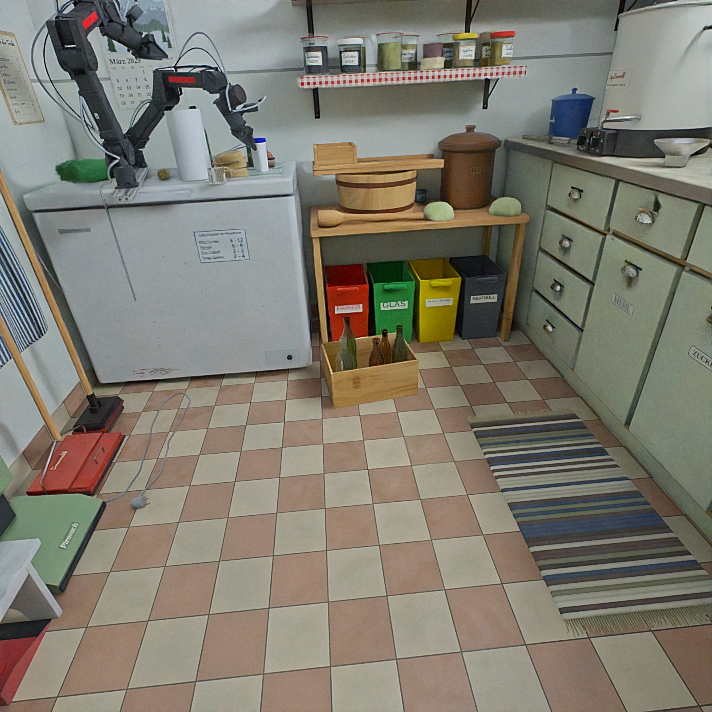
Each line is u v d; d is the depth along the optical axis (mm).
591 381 1671
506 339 2245
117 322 1867
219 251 1752
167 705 964
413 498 1420
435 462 1551
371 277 2160
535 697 946
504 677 981
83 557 1289
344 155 1886
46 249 1704
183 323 1893
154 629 1104
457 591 1152
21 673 1019
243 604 1148
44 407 1441
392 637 1063
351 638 1065
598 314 1594
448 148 1960
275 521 1367
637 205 1354
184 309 1861
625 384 1477
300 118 2086
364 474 1518
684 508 1330
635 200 1361
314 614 1118
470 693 958
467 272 2402
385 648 1043
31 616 1127
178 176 1804
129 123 2041
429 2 1907
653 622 1065
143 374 2001
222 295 1844
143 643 1077
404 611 1114
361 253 2433
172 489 1499
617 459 1525
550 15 1964
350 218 1899
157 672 1021
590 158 1531
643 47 1360
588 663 997
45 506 1357
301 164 2185
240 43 1926
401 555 1248
